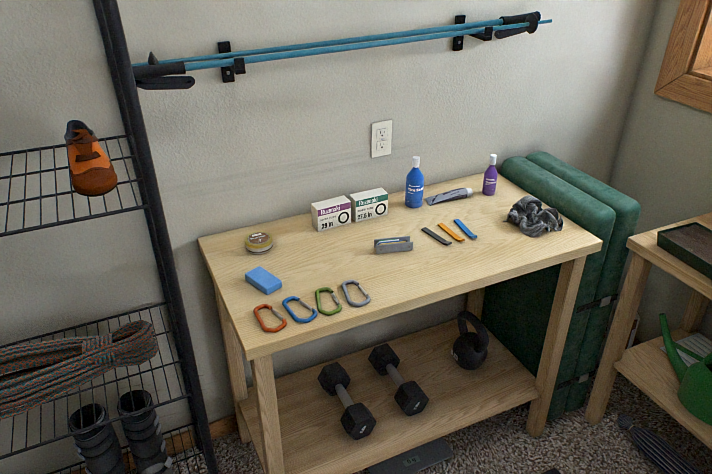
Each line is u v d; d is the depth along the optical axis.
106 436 1.613
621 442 2.083
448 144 1.905
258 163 1.645
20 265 1.503
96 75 1.360
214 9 1.397
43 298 1.572
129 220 1.566
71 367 1.391
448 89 1.798
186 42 1.407
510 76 1.876
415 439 1.829
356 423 1.779
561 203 1.783
